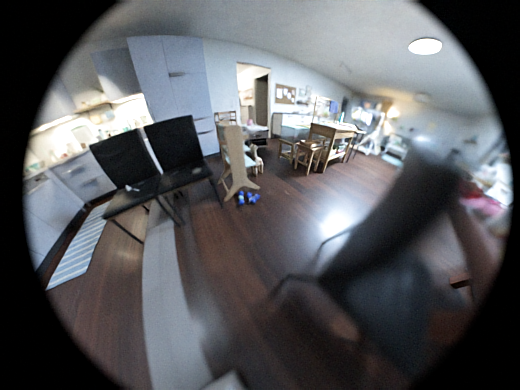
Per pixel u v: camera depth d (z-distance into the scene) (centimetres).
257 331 45.1
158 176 86.4
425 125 261.9
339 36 105.3
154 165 85.0
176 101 129.5
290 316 51.4
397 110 328.4
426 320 15.0
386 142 382.3
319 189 147.8
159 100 114.2
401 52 85.9
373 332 18.2
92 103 75.5
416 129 296.5
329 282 29.7
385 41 80.6
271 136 350.3
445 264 52.8
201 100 150.6
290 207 122.5
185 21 72.3
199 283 63.5
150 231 90.0
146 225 94.5
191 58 103.8
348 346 34.7
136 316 38.0
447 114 182.2
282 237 95.3
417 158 12.3
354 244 31.8
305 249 86.4
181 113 144.3
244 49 162.5
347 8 53.6
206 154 211.9
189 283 62.3
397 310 20.4
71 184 74.5
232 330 44.6
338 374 25.2
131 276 55.7
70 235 61.8
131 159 68.1
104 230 79.8
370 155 292.2
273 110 299.1
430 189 7.3
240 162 109.8
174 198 129.5
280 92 272.8
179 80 114.3
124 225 90.0
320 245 88.4
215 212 114.9
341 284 25.1
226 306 54.7
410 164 16.1
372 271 16.2
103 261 56.4
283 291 63.2
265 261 79.4
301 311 53.2
